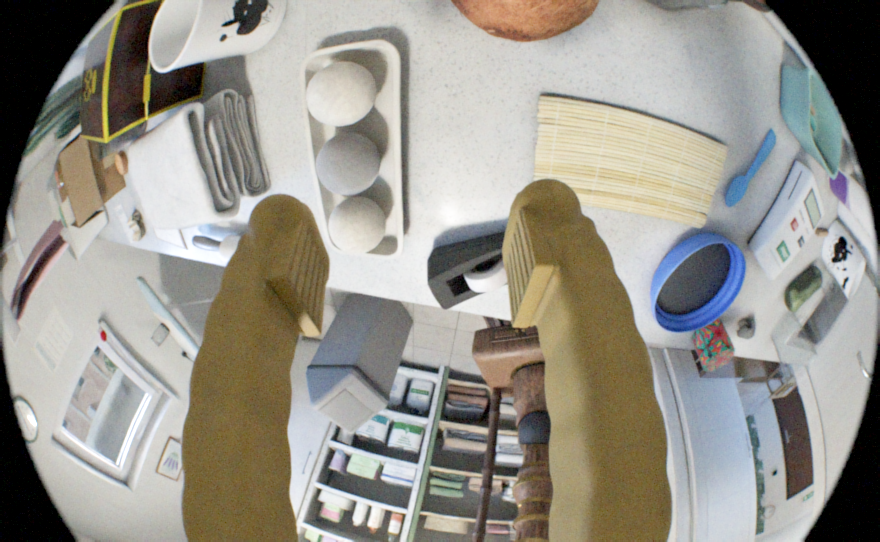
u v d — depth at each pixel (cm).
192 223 25.4
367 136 26.3
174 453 110.3
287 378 7.5
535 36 12.4
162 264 109.5
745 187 17.4
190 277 136.1
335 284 44.3
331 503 138.4
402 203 32.0
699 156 18.2
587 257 7.6
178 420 122.3
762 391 189.3
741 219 20.8
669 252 28.3
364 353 134.8
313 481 145.4
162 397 116.8
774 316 27.6
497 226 32.0
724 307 28.1
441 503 180.4
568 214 8.2
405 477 159.9
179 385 127.9
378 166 25.3
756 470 156.5
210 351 5.6
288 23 16.3
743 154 15.3
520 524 48.7
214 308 6.4
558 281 7.3
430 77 21.2
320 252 10.2
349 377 123.6
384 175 29.4
